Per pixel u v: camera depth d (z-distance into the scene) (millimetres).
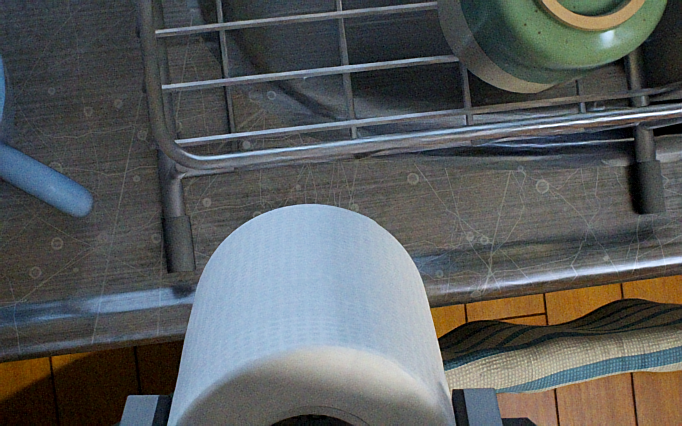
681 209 600
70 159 568
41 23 567
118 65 571
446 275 580
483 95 775
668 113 493
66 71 568
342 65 573
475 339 685
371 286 247
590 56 507
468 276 581
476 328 704
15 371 1389
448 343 701
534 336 647
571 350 630
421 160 586
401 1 770
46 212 566
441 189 587
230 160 472
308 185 580
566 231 593
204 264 574
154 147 548
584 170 595
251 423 219
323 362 217
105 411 1400
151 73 470
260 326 227
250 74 579
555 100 581
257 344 221
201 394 219
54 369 1394
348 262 255
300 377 218
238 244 276
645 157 589
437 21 772
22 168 487
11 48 566
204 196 574
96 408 1399
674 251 593
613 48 507
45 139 567
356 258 259
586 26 498
